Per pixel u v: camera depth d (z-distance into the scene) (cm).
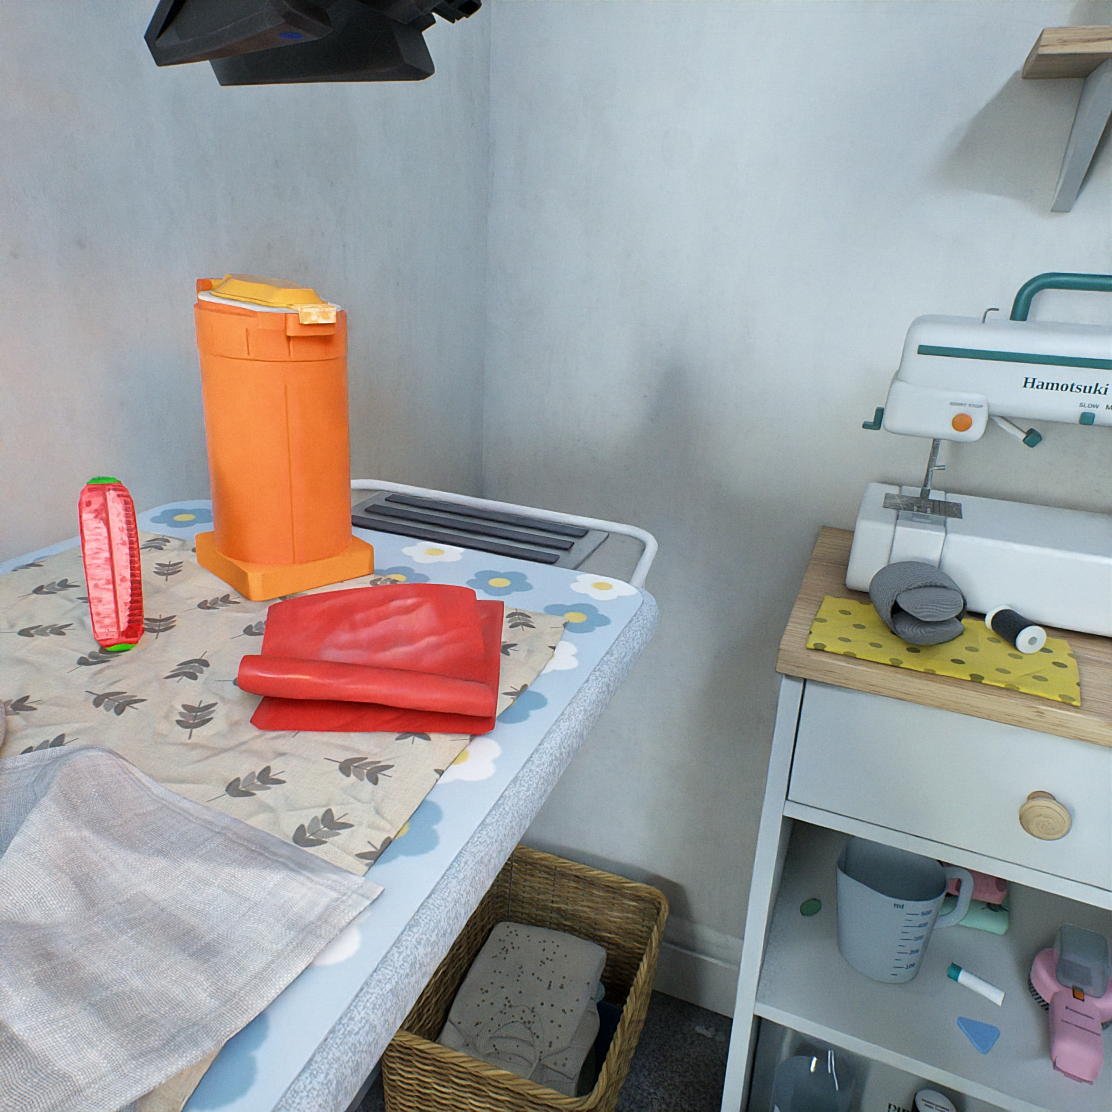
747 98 99.8
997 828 77.4
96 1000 25.1
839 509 109.5
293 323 46.3
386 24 37.1
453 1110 109.2
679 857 133.2
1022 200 94.0
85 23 59.3
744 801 126.5
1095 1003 90.7
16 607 48.5
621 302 111.1
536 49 105.9
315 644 43.0
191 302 70.5
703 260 106.3
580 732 42.2
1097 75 81.2
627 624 51.0
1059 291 95.3
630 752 130.7
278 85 75.8
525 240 113.0
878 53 94.6
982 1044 88.9
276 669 37.5
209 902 29.8
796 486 110.4
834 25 95.2
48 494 61.9
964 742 76.1
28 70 56.3
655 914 130.7
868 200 98.6
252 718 39.5
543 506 123.4
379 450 99.1
